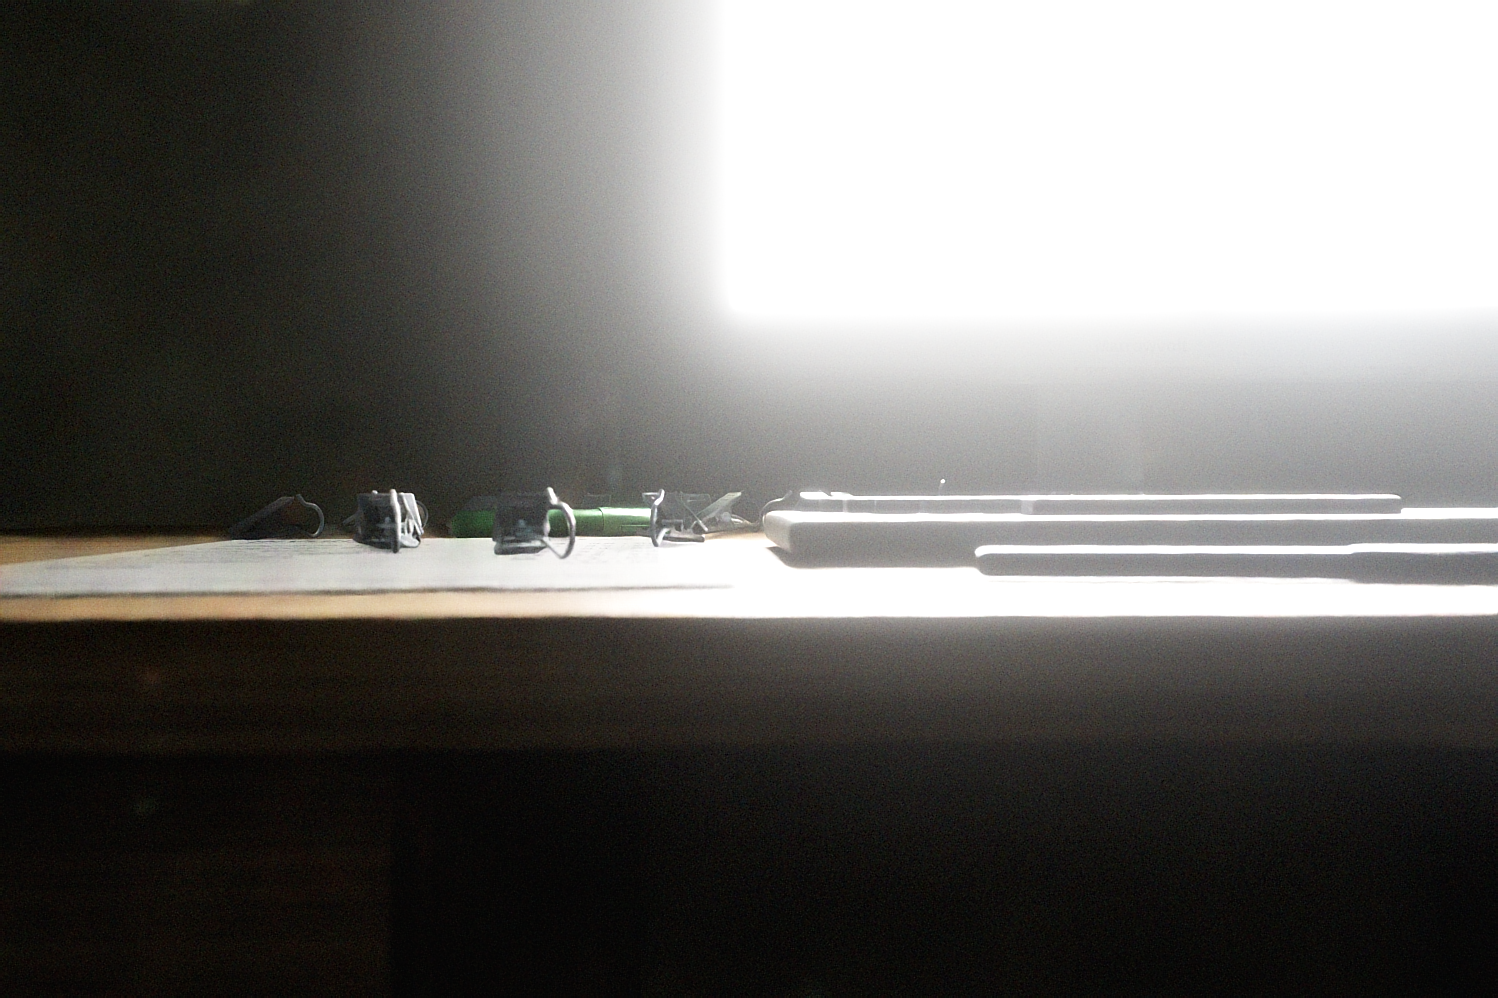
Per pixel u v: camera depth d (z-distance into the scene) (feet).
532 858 1.258
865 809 2.714
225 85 2.696
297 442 2.699
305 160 2.698
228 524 2.698
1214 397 2.720
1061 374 2.086
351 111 2.699
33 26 2.692
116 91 2.694
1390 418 2.724
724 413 2.709
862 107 2.119
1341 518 1.112
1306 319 2.095
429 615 0.672
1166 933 2.722
